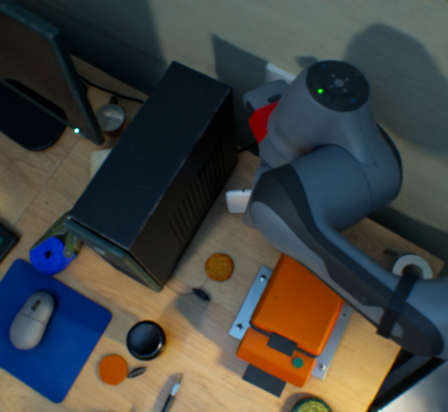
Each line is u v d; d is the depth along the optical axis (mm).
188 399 909
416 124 764
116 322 961
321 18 685
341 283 515
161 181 734
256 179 722
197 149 768
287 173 554
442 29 577
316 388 902
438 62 626
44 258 978
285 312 826
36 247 984
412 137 800
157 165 742
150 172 739
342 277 509
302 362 837
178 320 956
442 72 637
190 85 782
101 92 1125
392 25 619
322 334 811
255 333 861
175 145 751
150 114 770
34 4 1212
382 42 656
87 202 730
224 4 784
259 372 885
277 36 779
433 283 474
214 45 909
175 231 864
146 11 940
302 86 554
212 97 773
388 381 1456
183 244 953
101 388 924
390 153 576
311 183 546
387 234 985
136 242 717
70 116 912
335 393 897
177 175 742
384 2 594
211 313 957
